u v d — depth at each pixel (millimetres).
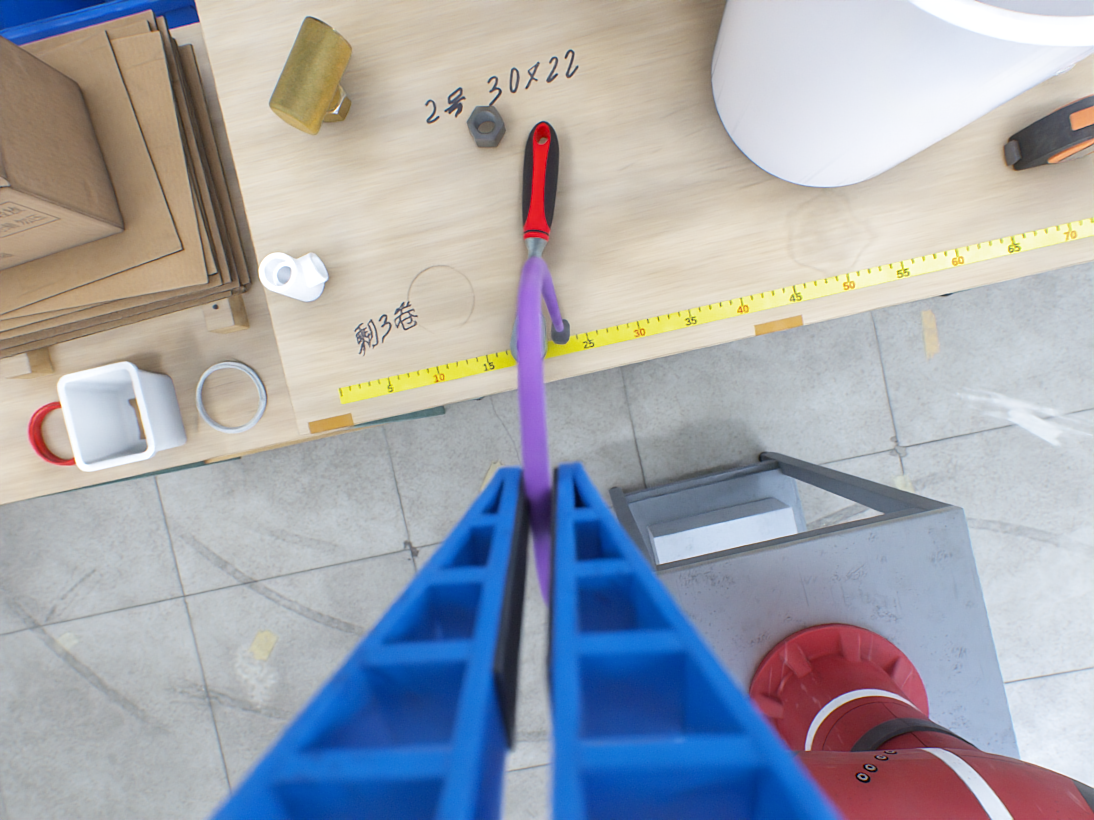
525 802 1381
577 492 94
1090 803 331
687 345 524
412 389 539
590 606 74
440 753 51
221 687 1406
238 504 1383
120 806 1432
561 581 70
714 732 57
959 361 1284
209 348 793
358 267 536
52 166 580
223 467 1381
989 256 507
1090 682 1302
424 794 50
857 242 513
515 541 80
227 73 534
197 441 800
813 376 1302
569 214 524
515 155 524
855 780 348
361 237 535
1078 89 498
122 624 1411
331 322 540
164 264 666
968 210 507
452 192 528
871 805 332
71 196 592
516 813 1383
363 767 50
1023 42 255
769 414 1310
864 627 663
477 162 526
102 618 1412
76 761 1433
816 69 353
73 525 1405
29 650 1425
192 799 1422
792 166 479
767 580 666
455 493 1355
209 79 776
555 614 65
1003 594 1303
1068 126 451
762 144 474
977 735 663
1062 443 1282
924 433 1295
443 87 525
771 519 1072
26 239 619
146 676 1414
